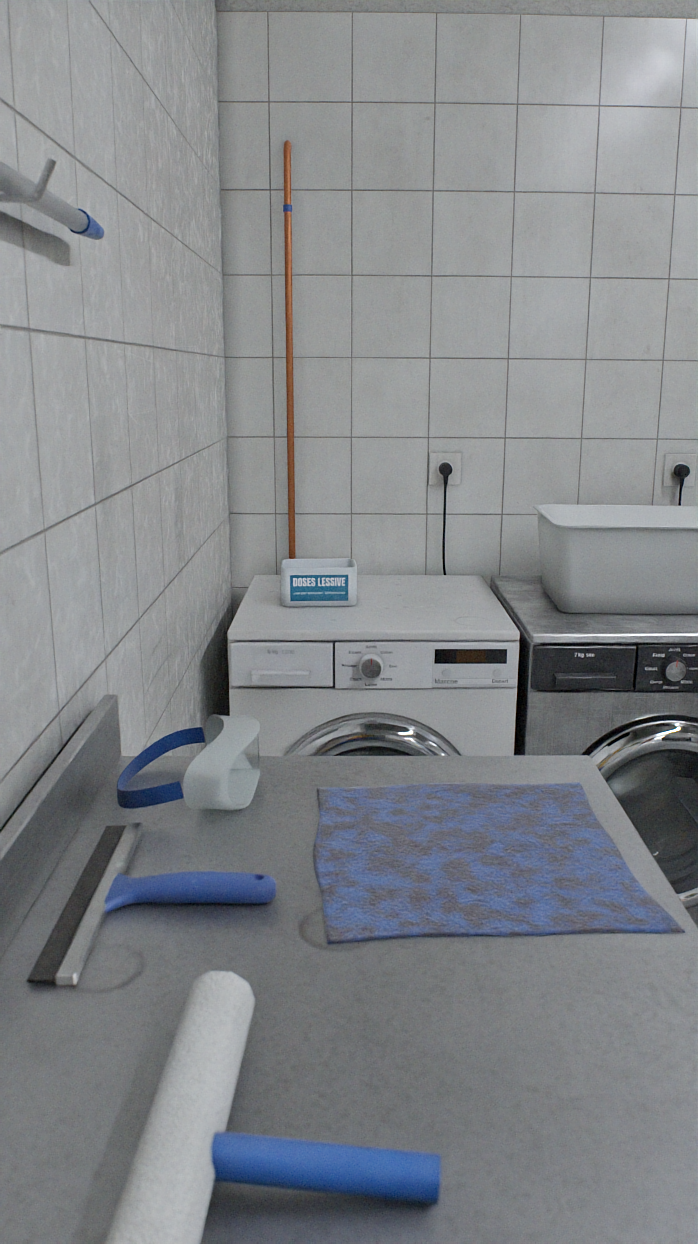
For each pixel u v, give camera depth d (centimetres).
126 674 131.6
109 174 120.6
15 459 87.3
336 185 226.0
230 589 247.8
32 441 92.0
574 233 229.3
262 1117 58.5
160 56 152.2
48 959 73.4
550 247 230.1
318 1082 61.6
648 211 228.2
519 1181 53.8
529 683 192.0
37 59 91.8
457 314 233.9
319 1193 52.9
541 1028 66.8
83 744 98.2
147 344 144.6
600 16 217.0
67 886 85.3
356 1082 61.6
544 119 222.7
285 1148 52.1
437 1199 51.3
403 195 226.7
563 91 221.1
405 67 219.5
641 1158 55.3
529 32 217.8
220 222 225.7
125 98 128.7
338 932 78.2
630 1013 68.4
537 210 227.9
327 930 78.5
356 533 247.5
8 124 84.3
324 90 220.6
